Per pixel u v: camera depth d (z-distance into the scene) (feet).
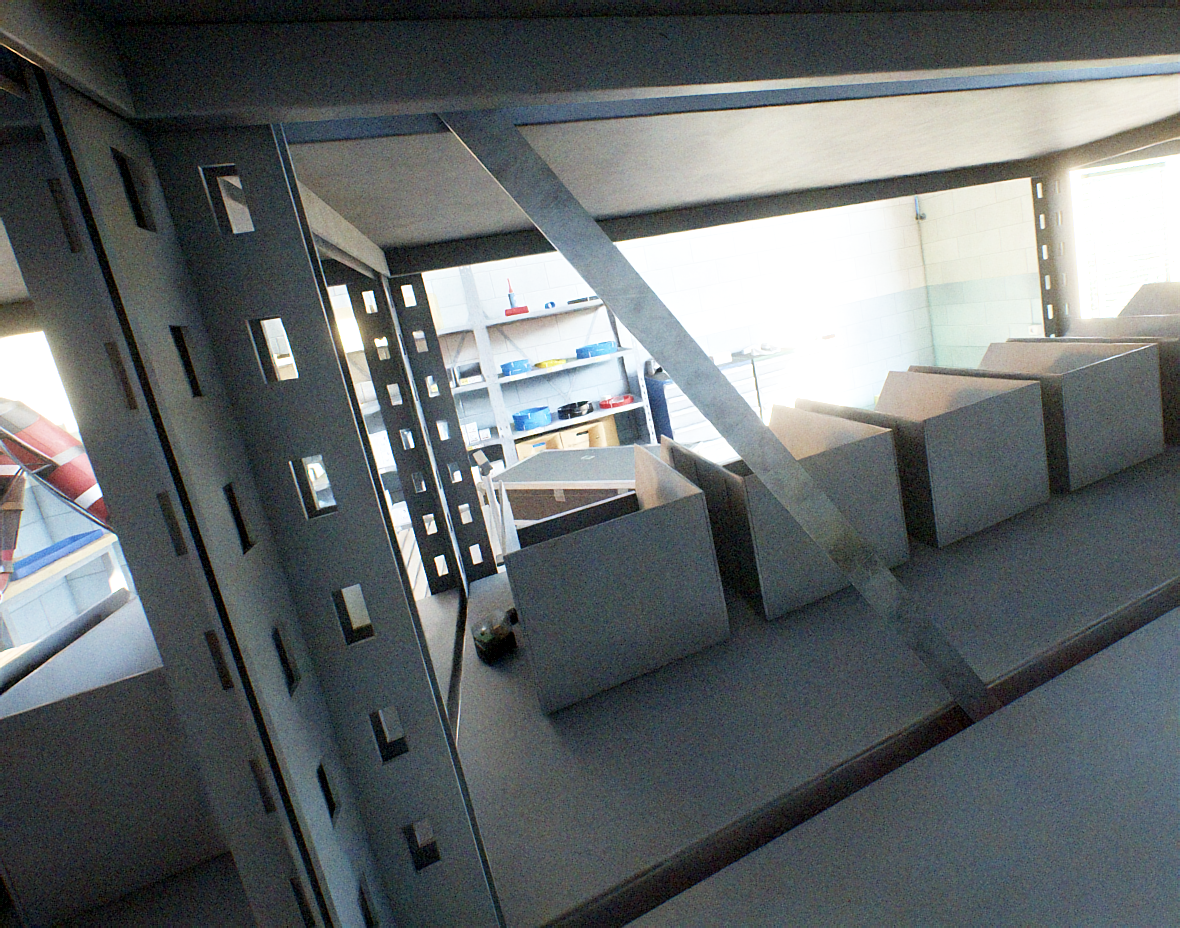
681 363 0.761
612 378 13.341
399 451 1.827
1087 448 1.716
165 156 0.530
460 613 1.772
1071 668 1.042
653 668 1.261
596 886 0.815
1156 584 1.225
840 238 15.284
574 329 12.935
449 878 0.676
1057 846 0.747
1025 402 1.610
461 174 1.101
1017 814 0.798
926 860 0.762
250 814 0.596
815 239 15.010
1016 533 1.546
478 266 12.105
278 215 0.565
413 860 0.697
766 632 1.328
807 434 1.850
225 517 0.503
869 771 0.964
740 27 0.676
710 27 0.663
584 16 0.615
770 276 14.619
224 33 0.503
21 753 0.885
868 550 0.899
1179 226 21.357
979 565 1.429
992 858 0.748
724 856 0.873
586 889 0.813
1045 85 0.993
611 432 12.546
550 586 1.162
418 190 1.152
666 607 1.257
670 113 0.753
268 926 0.611
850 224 15.363
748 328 14.510
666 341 0.751
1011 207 13.362
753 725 1.055
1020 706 0.979
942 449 1.506
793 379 12.881
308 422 0.588
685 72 0.656
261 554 0.551
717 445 12.326
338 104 0.539
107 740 0.921
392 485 11.841
